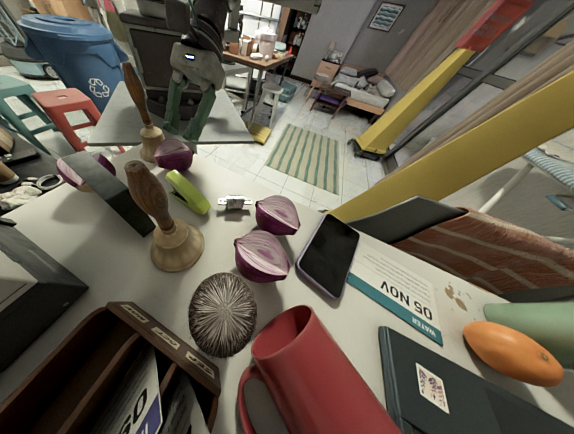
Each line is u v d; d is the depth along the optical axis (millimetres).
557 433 151
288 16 3334
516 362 164
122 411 108
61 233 213
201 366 132
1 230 168
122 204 159
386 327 187
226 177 330
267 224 215
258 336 168
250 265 165
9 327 120
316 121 2542
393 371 162
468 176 464
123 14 328
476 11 1526
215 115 564
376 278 237
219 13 209
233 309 93
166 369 147
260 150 1761
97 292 179
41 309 137
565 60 716
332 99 2652
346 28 3167
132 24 342
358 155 1956
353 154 2026
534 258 270
